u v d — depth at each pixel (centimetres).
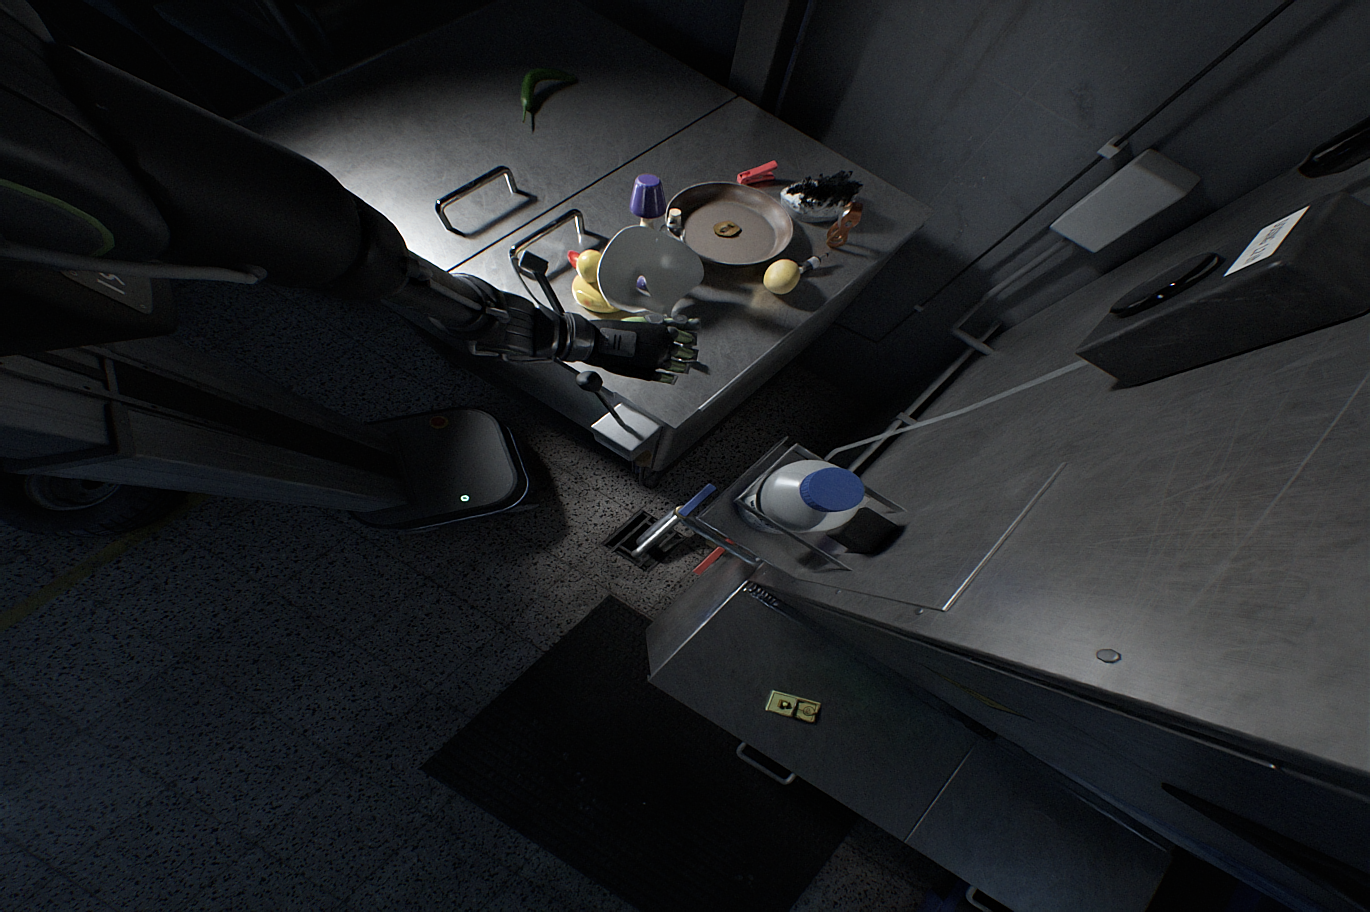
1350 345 24.9
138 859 98.7
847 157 80.5
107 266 13.5
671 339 44.8
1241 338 30.2
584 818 109.9
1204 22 47.7
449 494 101.7
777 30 62.9
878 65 66.3
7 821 97.6
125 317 32.1
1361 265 26.2
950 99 65.2
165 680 107.1
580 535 126.9
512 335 37.5
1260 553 19.3
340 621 114.5
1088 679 20.3
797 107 77.7
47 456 42.1
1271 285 26.9
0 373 36.8
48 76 11.2
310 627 113.4
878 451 87.2
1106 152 59.0
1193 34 48.8
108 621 108.6
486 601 119.8
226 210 15.0
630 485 132.1
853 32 64.5
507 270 59.9
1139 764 27.9
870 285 103.2
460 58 67.6
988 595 29.8
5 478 104.4
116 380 45.6
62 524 103.4
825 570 54.5
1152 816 56.5
